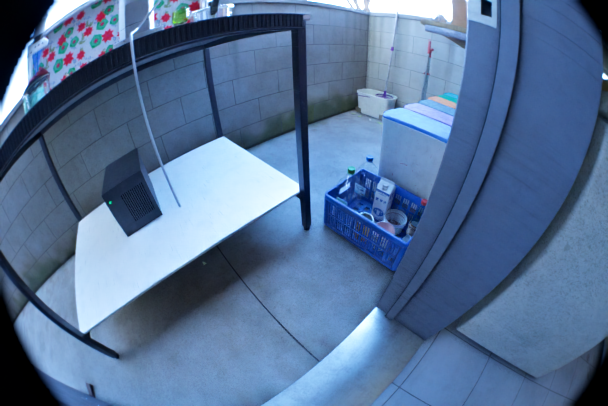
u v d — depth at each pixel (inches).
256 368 22.93
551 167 7.25
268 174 40.69
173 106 43.26
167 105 41.87
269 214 45.60
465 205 13.20
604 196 4.55
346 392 20.31
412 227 37.57
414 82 75.07
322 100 79.47
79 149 26.88
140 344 21.61
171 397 16.25
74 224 30.54
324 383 21.49
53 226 23.88
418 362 22.62
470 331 22.05
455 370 20.15
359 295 32.05
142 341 22.17
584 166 6.94
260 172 41.25
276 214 45.60
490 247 13.08
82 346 15.05
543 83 5.56
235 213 33.04
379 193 39.25
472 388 16.75
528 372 13.03
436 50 60.17
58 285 22.22
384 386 20.49
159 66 34.73
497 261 12.86
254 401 18.92
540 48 4.46
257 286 33.22
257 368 22.95
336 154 63.62
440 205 15.49
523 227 10.25
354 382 21.41
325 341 26.54
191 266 35.18
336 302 31.29
